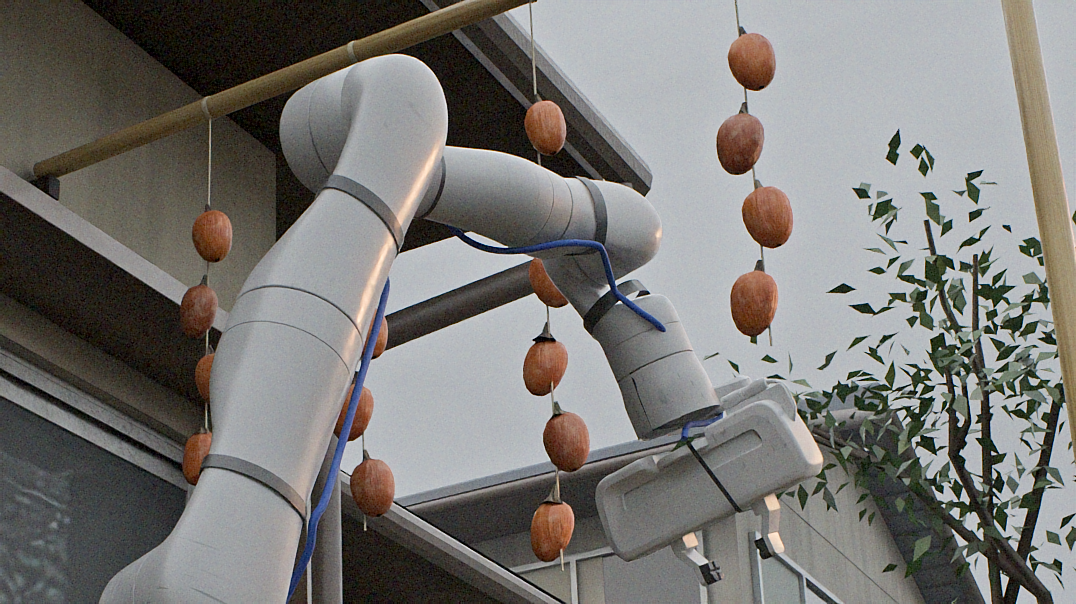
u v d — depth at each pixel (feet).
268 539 3.827
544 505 7.185
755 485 5.132
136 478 9.760
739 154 7.131
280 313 4.052
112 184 9.774
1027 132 6.582
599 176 11.829
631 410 5.264
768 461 5.099
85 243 8.415
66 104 9.545
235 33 10.176
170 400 9.878
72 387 9.299
